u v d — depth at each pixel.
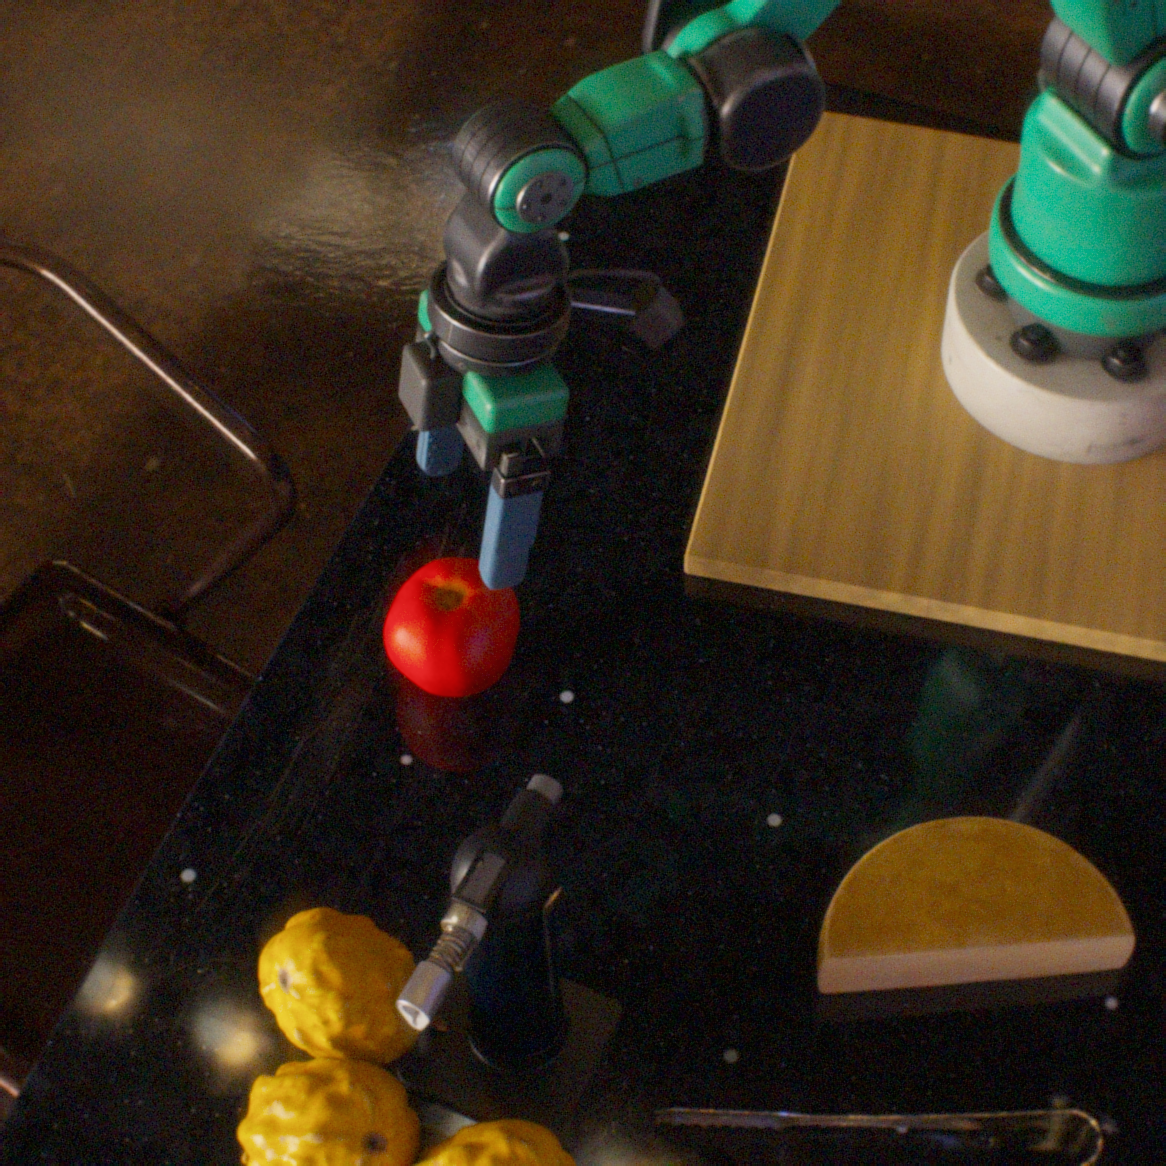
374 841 0.932
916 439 1.051
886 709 0.968
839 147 1.193
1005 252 0.995
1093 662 0.981
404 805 0.943
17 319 2.675
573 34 3.008
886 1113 0.843
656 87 0.779
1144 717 0.960
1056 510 1.020
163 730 1.377
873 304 1.111
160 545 2.429
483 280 0.792
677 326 0.848
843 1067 0.857
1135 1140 0.829
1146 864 0.911
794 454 1.047
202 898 0.916
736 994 0.880
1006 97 2.902
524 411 0.823
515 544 0.871
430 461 0.927
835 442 1.051
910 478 1.035
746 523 1.020
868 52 2.969
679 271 1.152
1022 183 0.978
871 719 0.965
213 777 0.955
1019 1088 0.847
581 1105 0.850
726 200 1.187
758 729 0.964
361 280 2.694
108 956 0.898
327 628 1.006
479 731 0.967
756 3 0.793
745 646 0.993
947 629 0.996
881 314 1.107
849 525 1.017
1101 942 0.860
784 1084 0.853
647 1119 0.845
